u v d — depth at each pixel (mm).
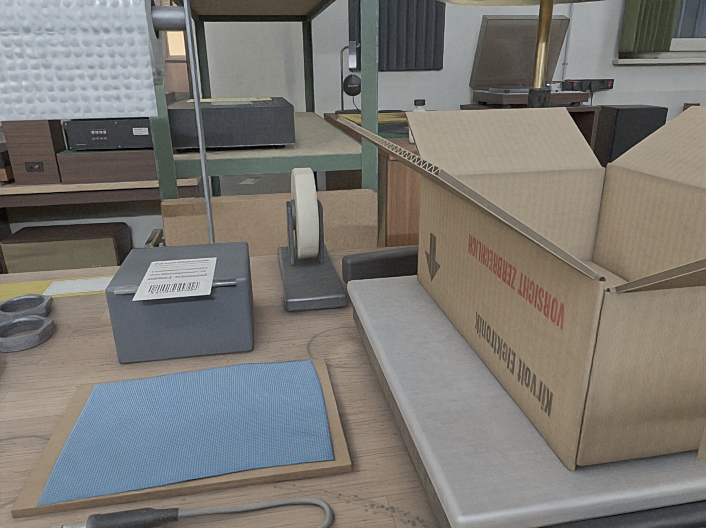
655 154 464
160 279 458
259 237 1047
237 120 1122
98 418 387
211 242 648
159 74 606
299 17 2070
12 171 2283
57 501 312
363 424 386
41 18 505
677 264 423
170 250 534
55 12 505
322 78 2702
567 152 510
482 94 2667
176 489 322
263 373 441
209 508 306
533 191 497
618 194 487
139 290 435
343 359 473
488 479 262
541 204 503
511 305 314
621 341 239
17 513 309
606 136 2790
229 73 2618
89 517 293
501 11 2745
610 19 2858
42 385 441
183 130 1110
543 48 898
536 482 260
